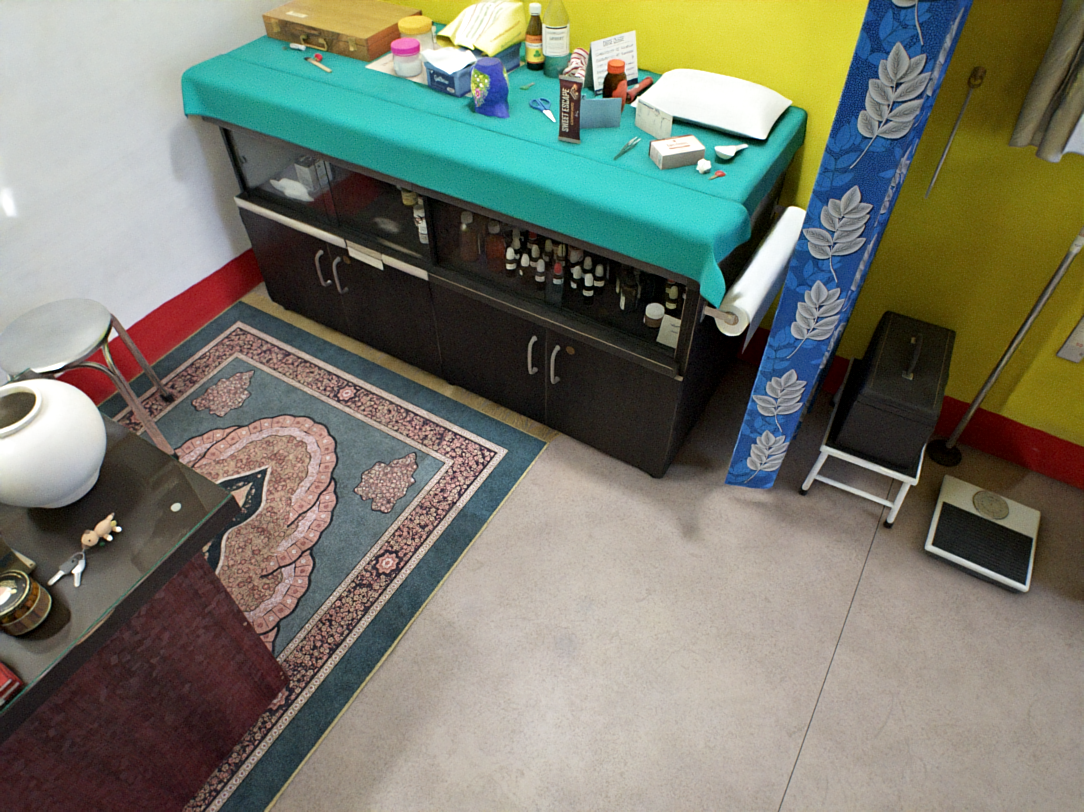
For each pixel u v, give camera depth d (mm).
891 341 1985
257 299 2830
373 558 2052
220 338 2683
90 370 2392
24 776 1166
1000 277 1916
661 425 2020
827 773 1661
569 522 2136
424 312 2269
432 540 2091
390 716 1760
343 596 1972
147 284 2458
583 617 1933
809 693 1788
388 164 1878
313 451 2316
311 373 2555
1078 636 1875
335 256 2328
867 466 1998
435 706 1776
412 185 1901
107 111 2106
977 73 1572
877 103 1274
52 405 1178
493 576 2018
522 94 1954
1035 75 1543
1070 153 1641
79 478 1205
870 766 1669
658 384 1917
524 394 2273
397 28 2155
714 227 1519
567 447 2328
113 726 1311
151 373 2351
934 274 2010
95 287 2293
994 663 1831
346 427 2384
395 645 1880
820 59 1803
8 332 1983
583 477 2247
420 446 2327
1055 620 1907
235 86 2014
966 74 1652
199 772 1614
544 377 2160
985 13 1555
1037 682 1794
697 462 2283
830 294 1591
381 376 2542
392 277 2237
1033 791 1622
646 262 1655
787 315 1655
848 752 1692
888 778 1651
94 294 2300
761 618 1926
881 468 1980
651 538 2097
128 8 2039
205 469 2270
